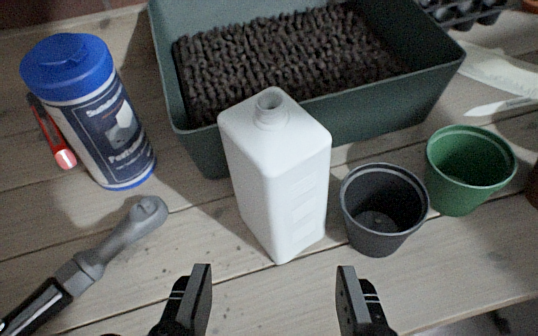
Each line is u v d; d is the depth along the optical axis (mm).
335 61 596
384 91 485
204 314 163
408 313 425
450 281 442
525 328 923
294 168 338
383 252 445
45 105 435
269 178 332
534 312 942
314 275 457
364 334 135
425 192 420
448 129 475
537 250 457
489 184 474
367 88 470
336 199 516
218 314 438
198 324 151
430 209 498
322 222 447
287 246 433
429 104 540
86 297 462
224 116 368
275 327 425
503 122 574
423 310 425
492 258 455
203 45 657
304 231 433
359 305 150
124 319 443
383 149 560
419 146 559
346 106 488
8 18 625
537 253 455
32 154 604
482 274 444
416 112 547
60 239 511
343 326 161
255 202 400
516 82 619
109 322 442
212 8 658
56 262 492
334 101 473
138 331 434
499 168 459
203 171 524
